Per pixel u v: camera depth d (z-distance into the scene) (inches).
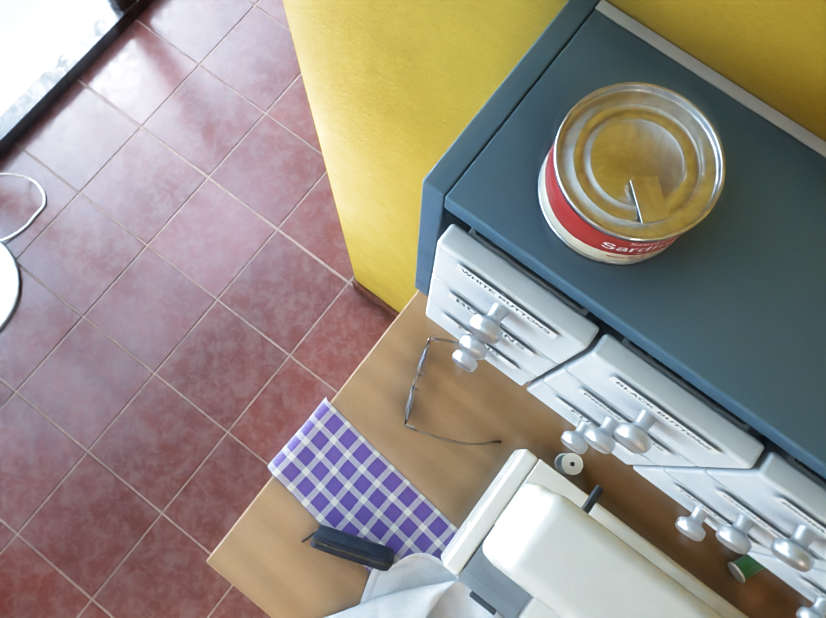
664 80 15.02
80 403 67.51
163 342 68.98
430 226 16.63
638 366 14.28
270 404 67.74
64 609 63.28
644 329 13.76
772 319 13.84
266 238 71.61
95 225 71.66
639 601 25.32
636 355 14.35
